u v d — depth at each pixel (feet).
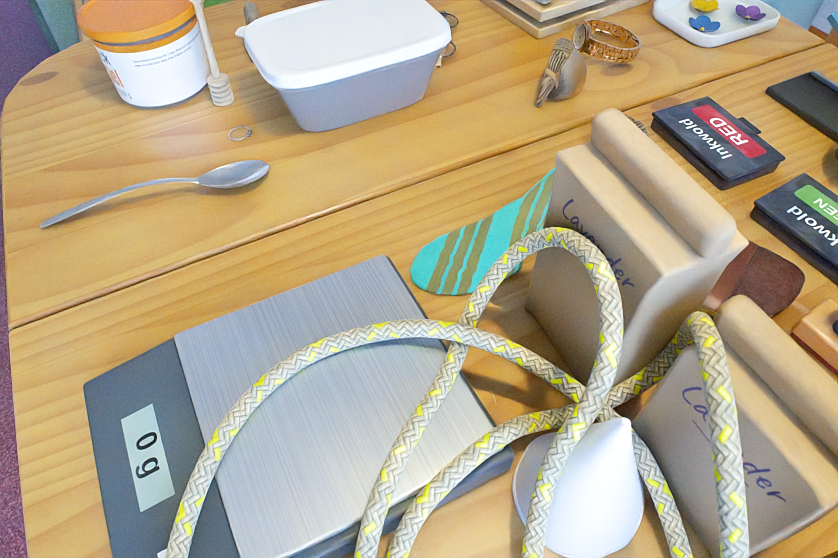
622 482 0.873
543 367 1.050
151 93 1.741
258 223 1.475
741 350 0.806
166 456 1.014
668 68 1.913
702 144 1.572
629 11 2.168
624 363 1.006
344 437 0.996
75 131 1.739
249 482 0.947
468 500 1.034
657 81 1.864
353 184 1.563
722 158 1.535
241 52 2.007
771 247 1.405
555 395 1.163
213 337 1.128
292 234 1.450
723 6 2.180
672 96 1.810
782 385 0.754
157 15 1.632
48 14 4.247
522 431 0.984
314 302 1.179
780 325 1.260
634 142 0.875
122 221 1.488
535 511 0.906
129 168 1.622
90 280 1.364
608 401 1.058
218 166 1.619
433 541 0.990
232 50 2.017
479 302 1.111
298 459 0.972
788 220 1.388
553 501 0.938
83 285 1.355
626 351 0.972
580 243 0.934
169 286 1.350
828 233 1.359
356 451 0.980
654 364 1.024
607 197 0.888
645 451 0.992
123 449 1.034
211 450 0.946
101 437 1.055
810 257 1.358
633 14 2.152
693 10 2.156
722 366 0.743
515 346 1.055
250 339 1.124
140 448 1.029
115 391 1.107
